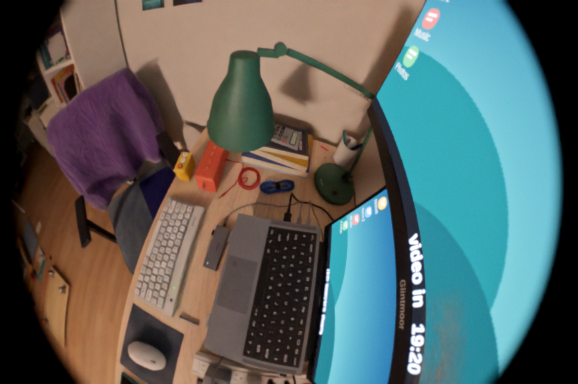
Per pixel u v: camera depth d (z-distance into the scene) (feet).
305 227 1.252
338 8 1.135
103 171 1.627
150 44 1.503
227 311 0.925
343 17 1.198
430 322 0.213
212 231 1.380
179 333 0.887
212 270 1.233
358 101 1.936
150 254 1.081
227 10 1.265
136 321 0.792
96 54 0.973
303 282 1.029
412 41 0.432
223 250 1.356
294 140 1.839
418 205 0.376
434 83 0.342
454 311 0.169
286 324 0.881
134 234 1.857
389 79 0.616
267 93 0.796
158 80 2.016
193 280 1.157
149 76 1.943
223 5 1.214
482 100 0.179
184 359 0.784
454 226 0.244
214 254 1.275
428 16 0.309
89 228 1.234
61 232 1.933
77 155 1.091
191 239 1.264
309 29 1.379
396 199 0.482
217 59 1.769
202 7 1.209
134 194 2.148
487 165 0.176
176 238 1.251
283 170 1.916
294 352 0.770
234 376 0.756
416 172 0.408
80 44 0.618
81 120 0.977
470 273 0.169
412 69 0.449
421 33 0.370
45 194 1.912
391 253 0.570
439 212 0.297
